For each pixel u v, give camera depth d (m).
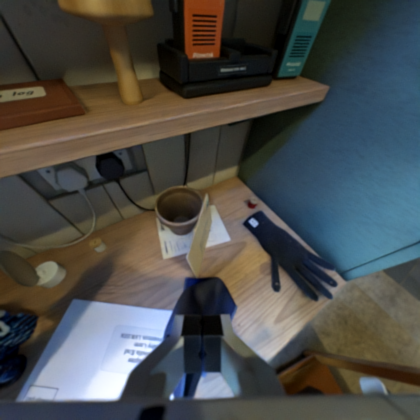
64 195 0.318
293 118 0.347
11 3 0.157
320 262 0.385
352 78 0.250
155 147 0.343
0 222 0.288
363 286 1.212
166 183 0.433
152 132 0.166
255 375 0.056
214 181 0.541
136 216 0.457
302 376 0.789
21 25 0.168
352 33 0.233
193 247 0.305
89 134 0.140
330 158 0.317
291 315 0.332
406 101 0.215
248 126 0.466
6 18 0.161
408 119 0.220
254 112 0.220
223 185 0.555
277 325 0.320
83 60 0.206
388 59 0.215
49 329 0.296
